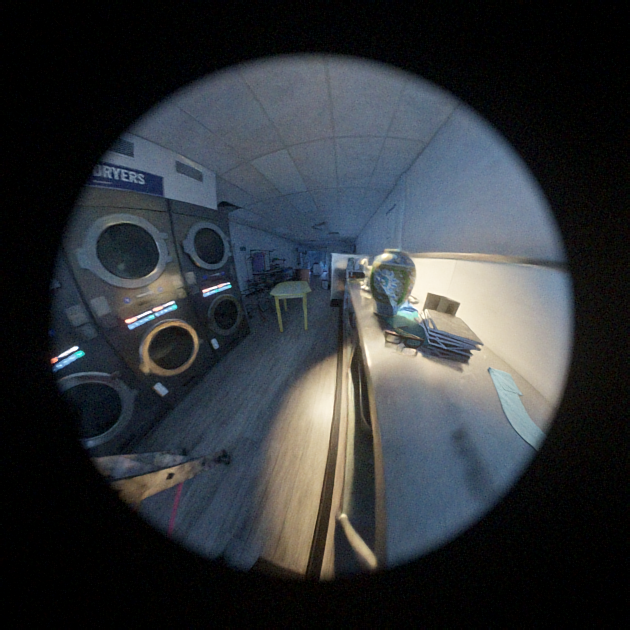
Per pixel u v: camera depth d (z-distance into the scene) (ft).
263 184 5.042
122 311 1.412
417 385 0.695
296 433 2.582
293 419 2.937
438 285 1.932
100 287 0.904
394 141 1.969
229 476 1.455
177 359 3.733
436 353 0.948
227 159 2.700
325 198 7.256
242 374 4.329
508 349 0.590
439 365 0.811
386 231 6.952
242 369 4.562
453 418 0.419
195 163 2.267
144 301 1.896
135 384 1.577
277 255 20.508
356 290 3.268
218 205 6.263
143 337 1.886
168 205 1.884
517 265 0.475
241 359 5.082
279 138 2.262
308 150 2.930
